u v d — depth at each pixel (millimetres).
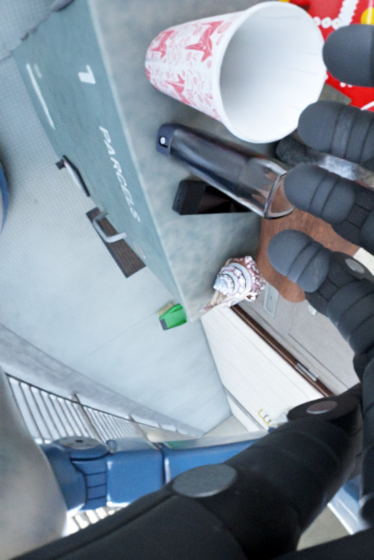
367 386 69
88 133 280
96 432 1859
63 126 397
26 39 272
